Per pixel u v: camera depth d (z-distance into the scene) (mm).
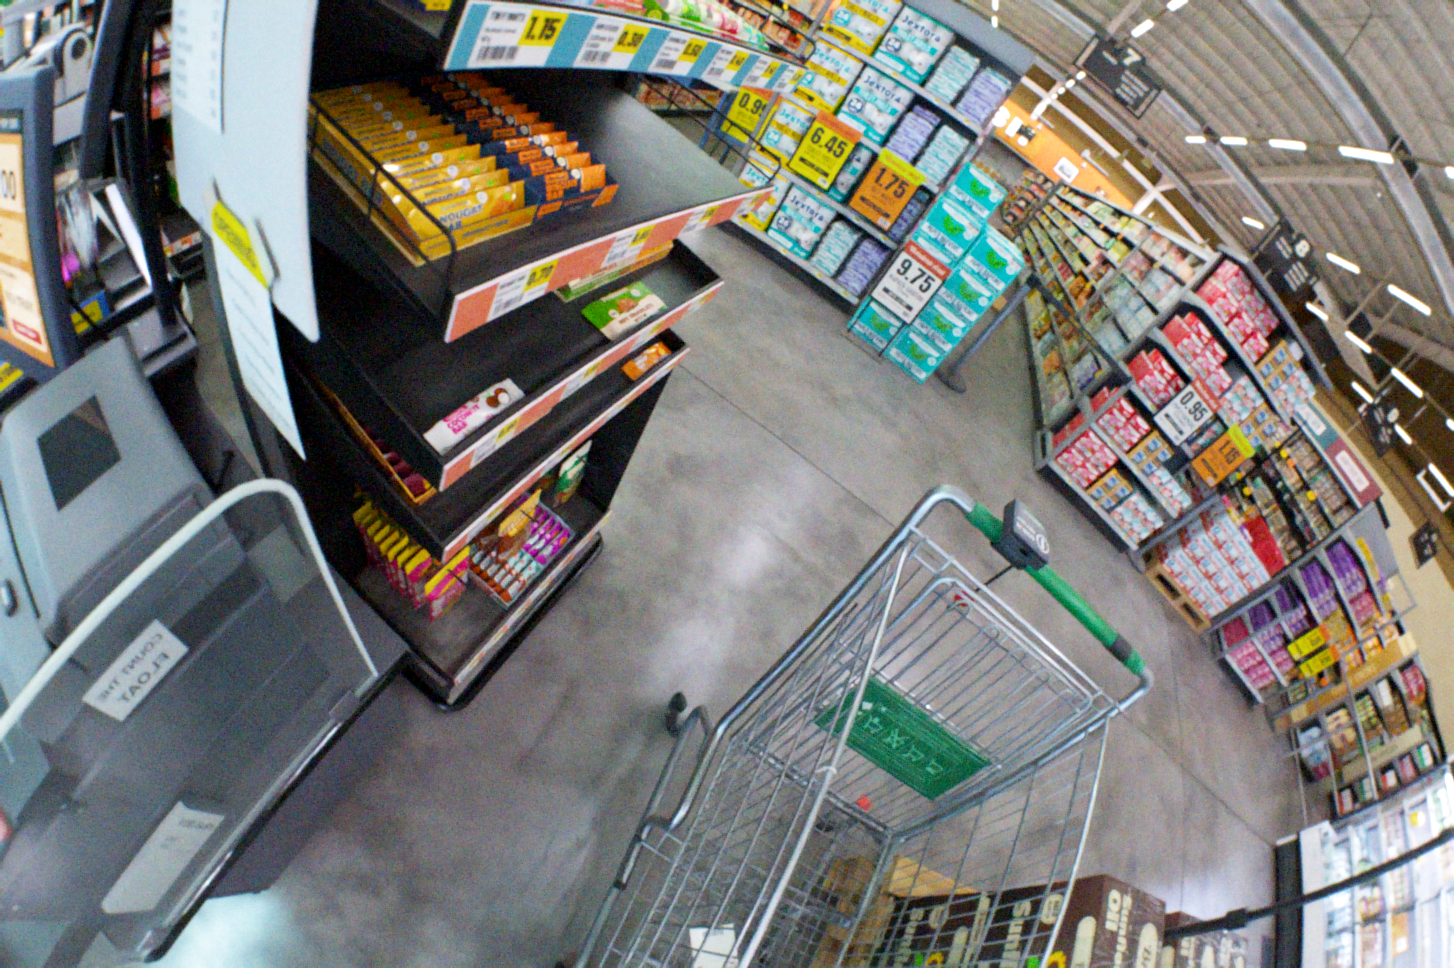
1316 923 1364
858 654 648
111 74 102
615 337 709
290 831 592
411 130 362
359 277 516
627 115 692
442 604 922
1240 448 2439
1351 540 2366
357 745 733
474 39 214
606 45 307
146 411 206
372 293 519
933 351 3039
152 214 316
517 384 586
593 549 1519
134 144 237
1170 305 2634
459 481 649
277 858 575
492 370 574
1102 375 3125
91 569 145
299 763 421
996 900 598
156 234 333
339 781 726
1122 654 677
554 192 450
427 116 382
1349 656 3246
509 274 359
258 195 162
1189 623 3369
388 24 208
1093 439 2997
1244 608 3094
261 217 170
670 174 652
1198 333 2317
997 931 667
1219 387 2392
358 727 699
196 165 180
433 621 955
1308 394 2041
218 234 198
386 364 495
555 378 579
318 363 478
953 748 795
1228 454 2505
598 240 439
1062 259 5870
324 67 314
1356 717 2434
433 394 515
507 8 211
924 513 713
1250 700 3308
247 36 108
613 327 709
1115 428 2903
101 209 407
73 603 134
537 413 587
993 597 718
